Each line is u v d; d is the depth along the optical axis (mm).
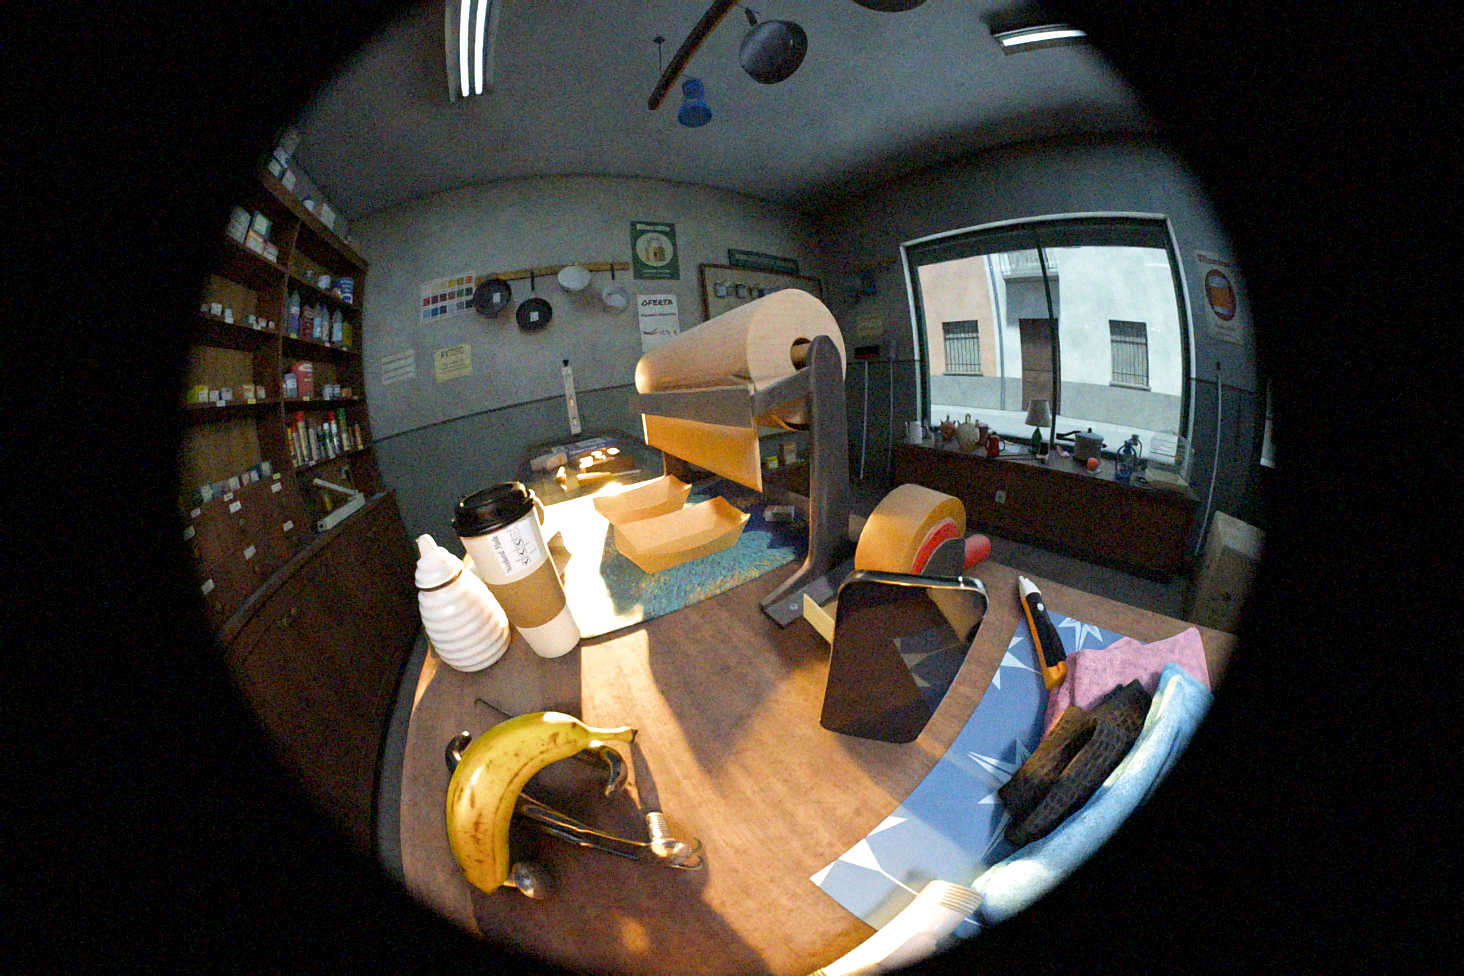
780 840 77
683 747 152
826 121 1212
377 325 1058
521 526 212
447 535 1512
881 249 2217
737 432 325
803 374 273
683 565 394
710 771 132
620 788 108
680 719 177
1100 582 769
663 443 546
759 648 246
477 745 77
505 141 930
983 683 142
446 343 1379
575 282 1751
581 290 1783
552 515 605
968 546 262
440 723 121
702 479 752
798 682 202
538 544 229
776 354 291
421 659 907
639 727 168
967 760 89
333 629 404
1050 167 676
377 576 877
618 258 1862
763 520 499
